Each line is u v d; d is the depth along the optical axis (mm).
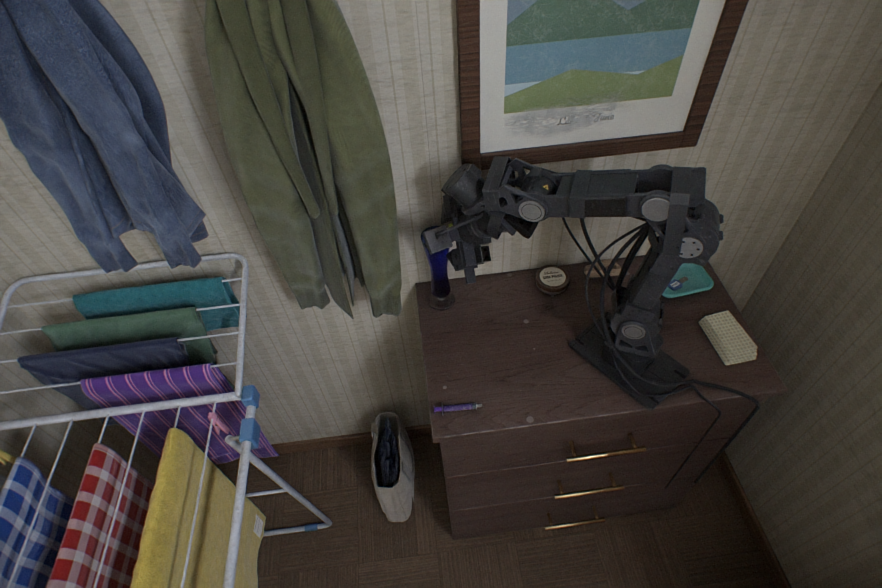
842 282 1142
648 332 960
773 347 1402
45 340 1249
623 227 1208
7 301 1068
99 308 1071
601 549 1591
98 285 1154
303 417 1694
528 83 899
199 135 914
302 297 1083
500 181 839
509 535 1631
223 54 660
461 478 1204
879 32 915
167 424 1102
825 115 1036
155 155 862
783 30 892
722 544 1581
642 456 1236
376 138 763
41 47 639
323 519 1559
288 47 660
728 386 1042
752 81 959
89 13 728
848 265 1121
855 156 1069
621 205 773
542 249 1232
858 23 898
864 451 1140
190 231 928
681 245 783
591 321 1163
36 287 1137
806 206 1220
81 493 866
